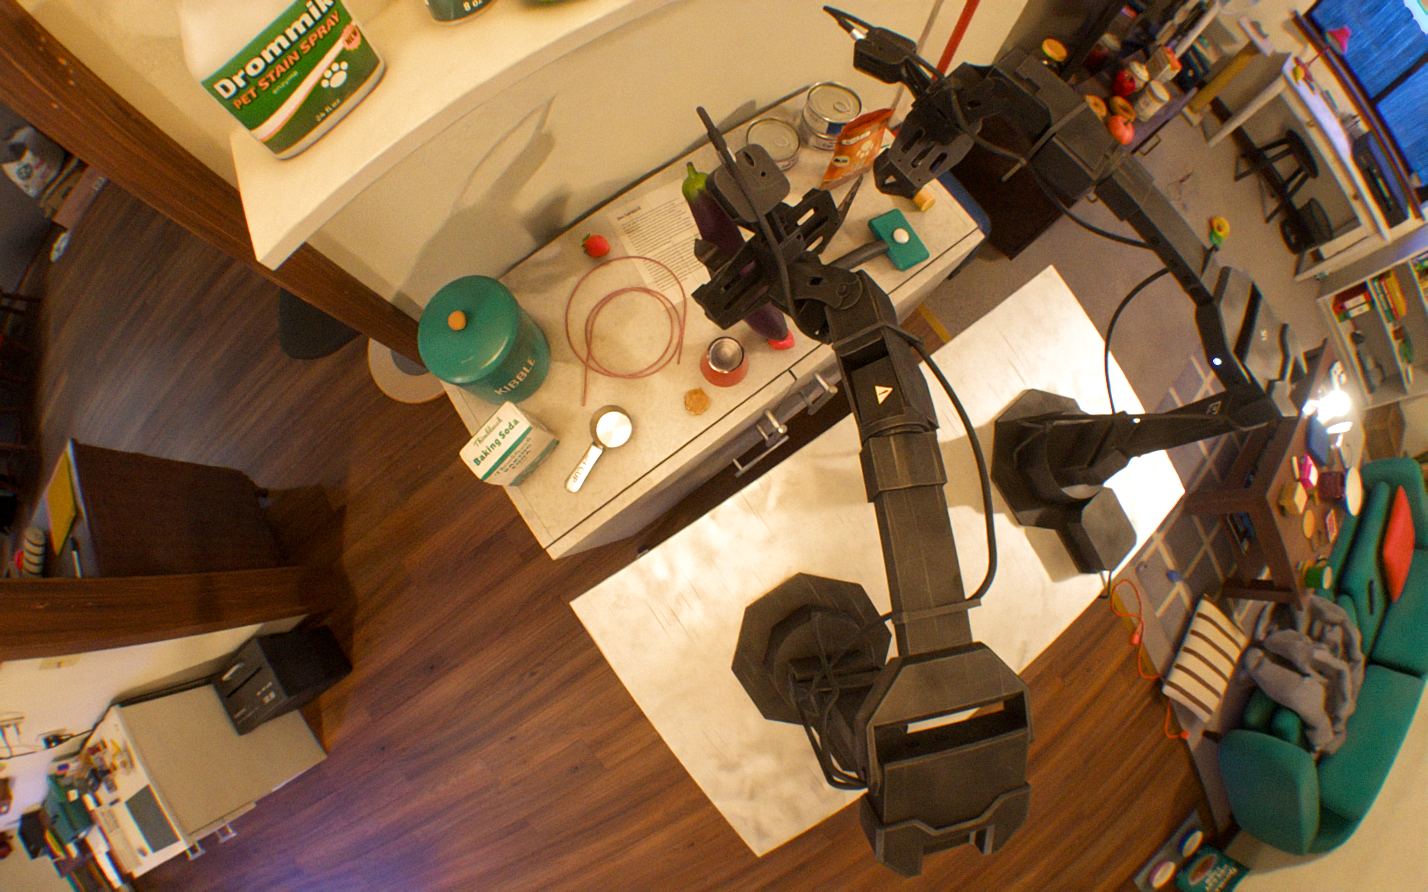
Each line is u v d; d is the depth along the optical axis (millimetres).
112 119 179
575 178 686
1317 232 1586
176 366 1624
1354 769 643
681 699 654
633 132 674
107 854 529
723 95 715
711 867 1332
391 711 1416
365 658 1444
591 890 1313
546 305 721
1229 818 1219
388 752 1390
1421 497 877
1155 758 1333
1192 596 1433
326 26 217
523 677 1442
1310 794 715
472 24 294
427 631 1463
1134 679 1398
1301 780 744
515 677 1442
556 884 1316
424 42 293
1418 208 766
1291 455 1088
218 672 1111
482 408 698
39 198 1559
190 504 1101
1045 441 628
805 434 1556
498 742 1406
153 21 161
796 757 638
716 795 629
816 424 1561
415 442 1561
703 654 664
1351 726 792
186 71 215
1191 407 409
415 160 476
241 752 1046
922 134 436
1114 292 1634
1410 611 775
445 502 1530
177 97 225
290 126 252
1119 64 1244
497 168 572
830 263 694
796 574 677
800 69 758
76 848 512
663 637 668
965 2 800
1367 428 1472
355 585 1485
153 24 162
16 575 622
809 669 537
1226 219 1713
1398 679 671
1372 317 1380
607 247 710
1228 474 1373
